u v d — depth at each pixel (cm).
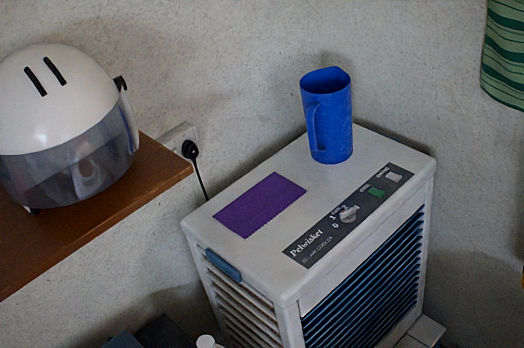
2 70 71.5
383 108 137.2
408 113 131.3
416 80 123.5
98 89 73.7
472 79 110.8
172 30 108.8
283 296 99.0
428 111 125.8
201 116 123.4
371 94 137.9
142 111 111.4
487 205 126.2
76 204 81.8
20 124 68.0
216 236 113.8
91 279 118.0
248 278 105.1
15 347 108.9
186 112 119.8
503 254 130.0
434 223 145.1
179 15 108.5
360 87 139.6
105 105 74.1
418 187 120.7
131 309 130.5
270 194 121.2
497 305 141.3
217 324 158.1
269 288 101.0
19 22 85.4
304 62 140.9
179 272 137.8
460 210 134.5
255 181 126.4
